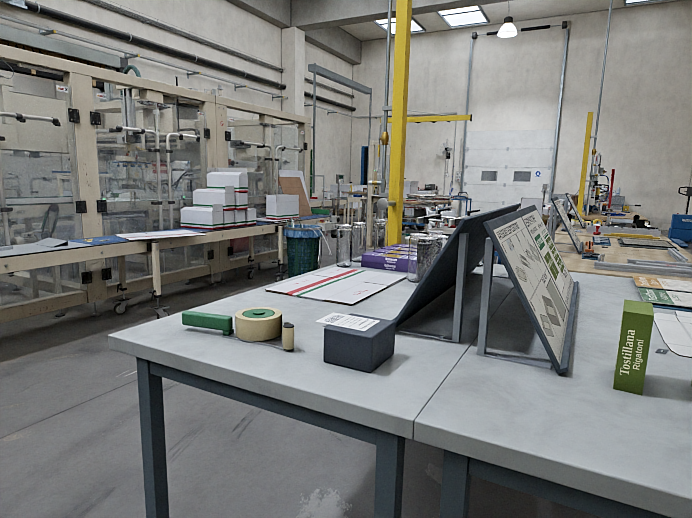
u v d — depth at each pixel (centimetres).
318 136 1471.5
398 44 221.8
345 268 185.2
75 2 761.4
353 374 87.0
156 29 903.2
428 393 80.1
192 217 440.4
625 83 1256.4
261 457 199.2
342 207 1468.9
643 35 1222.2
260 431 219.5
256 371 87.3
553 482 66.8
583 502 65.2
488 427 69.5
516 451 64.1
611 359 97.9
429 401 77.2
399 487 81.2
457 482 73.5
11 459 193.4
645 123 1248.4
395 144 229.9
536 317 90.8
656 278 177.1
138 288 419.8
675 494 55.7
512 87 1390.8
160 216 424.4
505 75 1395.1
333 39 1431.2
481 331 97.3
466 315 127.2
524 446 64.7
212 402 246.2
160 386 110.1
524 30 1339.8
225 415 233.2
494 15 1317.3
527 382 85.5
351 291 147.8
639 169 1270.2
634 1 1189.1
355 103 1639.6
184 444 207.3
